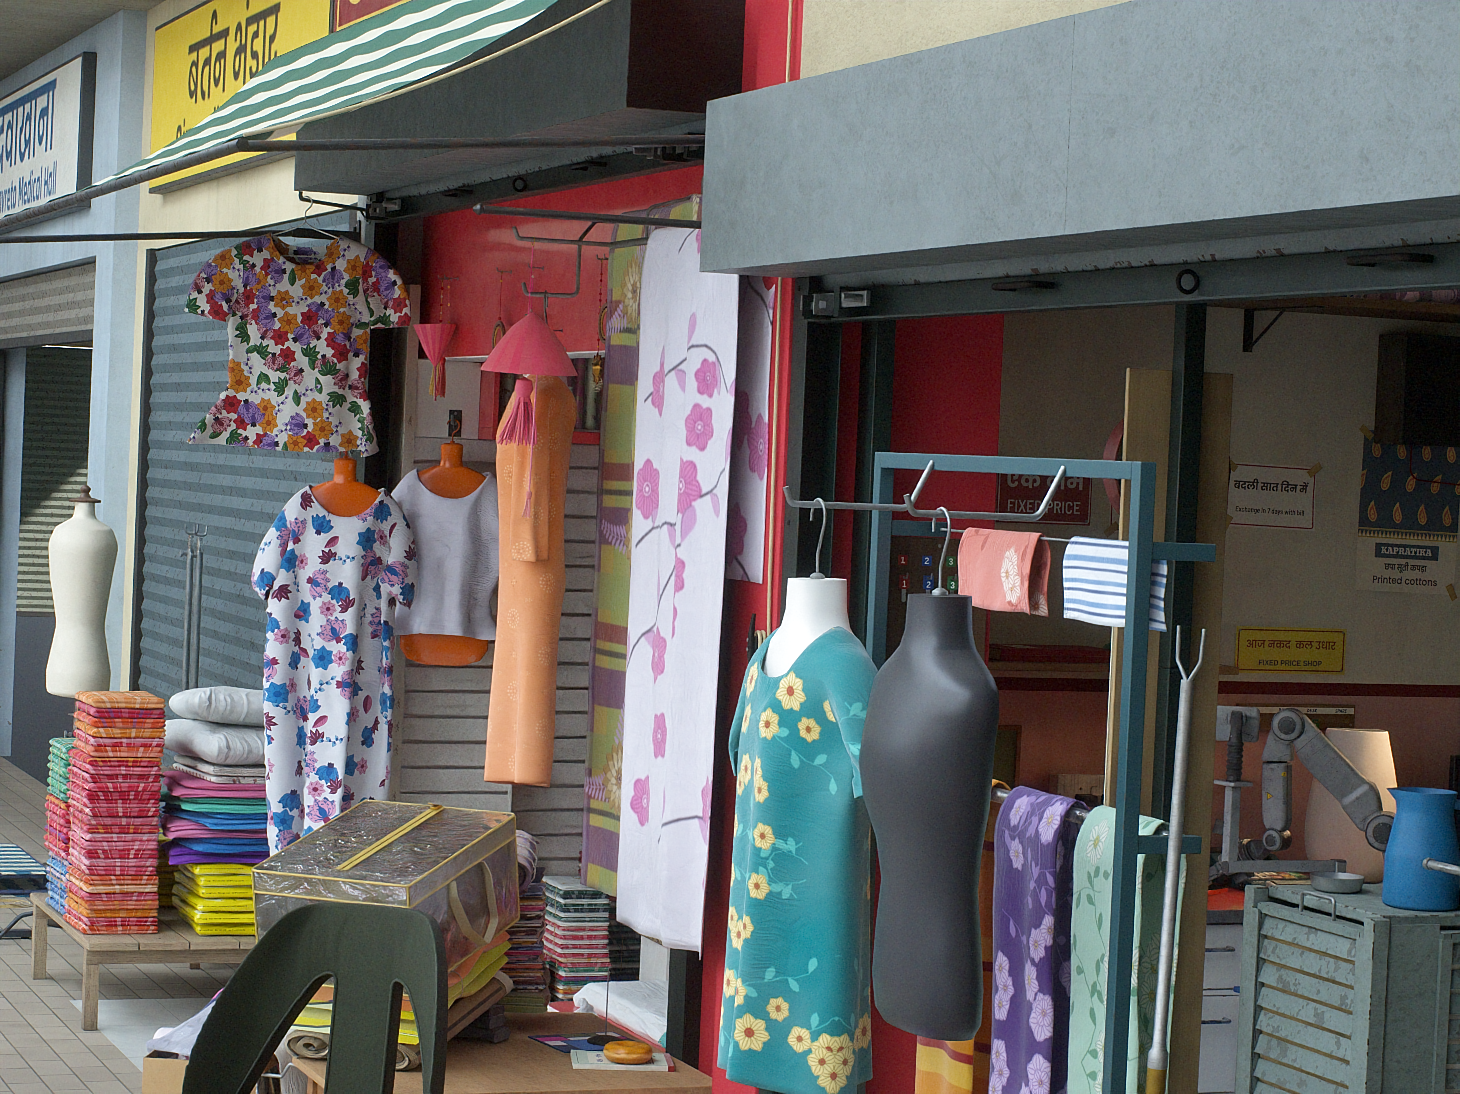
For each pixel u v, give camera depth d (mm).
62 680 10650
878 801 4518
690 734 6511
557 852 10125
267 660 9413
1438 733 7827
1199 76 4442
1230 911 6983
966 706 4396
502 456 7218
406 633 9591
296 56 9336
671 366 6637
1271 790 6850
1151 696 5493
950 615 4495
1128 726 4404
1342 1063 5214
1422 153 3929
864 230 5487
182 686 11518
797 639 4891
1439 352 7639
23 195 15160
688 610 6505
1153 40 4567
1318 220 4326
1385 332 7725
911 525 5221
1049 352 7404
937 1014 4449
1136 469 4404
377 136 8774
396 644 9697
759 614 6381
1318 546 7683
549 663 7171
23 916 10774
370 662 9447
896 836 4499
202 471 12109
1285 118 4229
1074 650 7220
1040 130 4886
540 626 7153
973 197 5096
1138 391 5459
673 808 6528
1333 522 7695
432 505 9545
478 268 9240
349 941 6184
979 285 5591
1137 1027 4530
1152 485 4402
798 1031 4835
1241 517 7601
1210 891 7198
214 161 11780
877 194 5442
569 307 8473
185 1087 6031
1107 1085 4425
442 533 9542
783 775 4835
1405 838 5256
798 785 4831
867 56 5973
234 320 9370
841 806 4799
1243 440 7597
